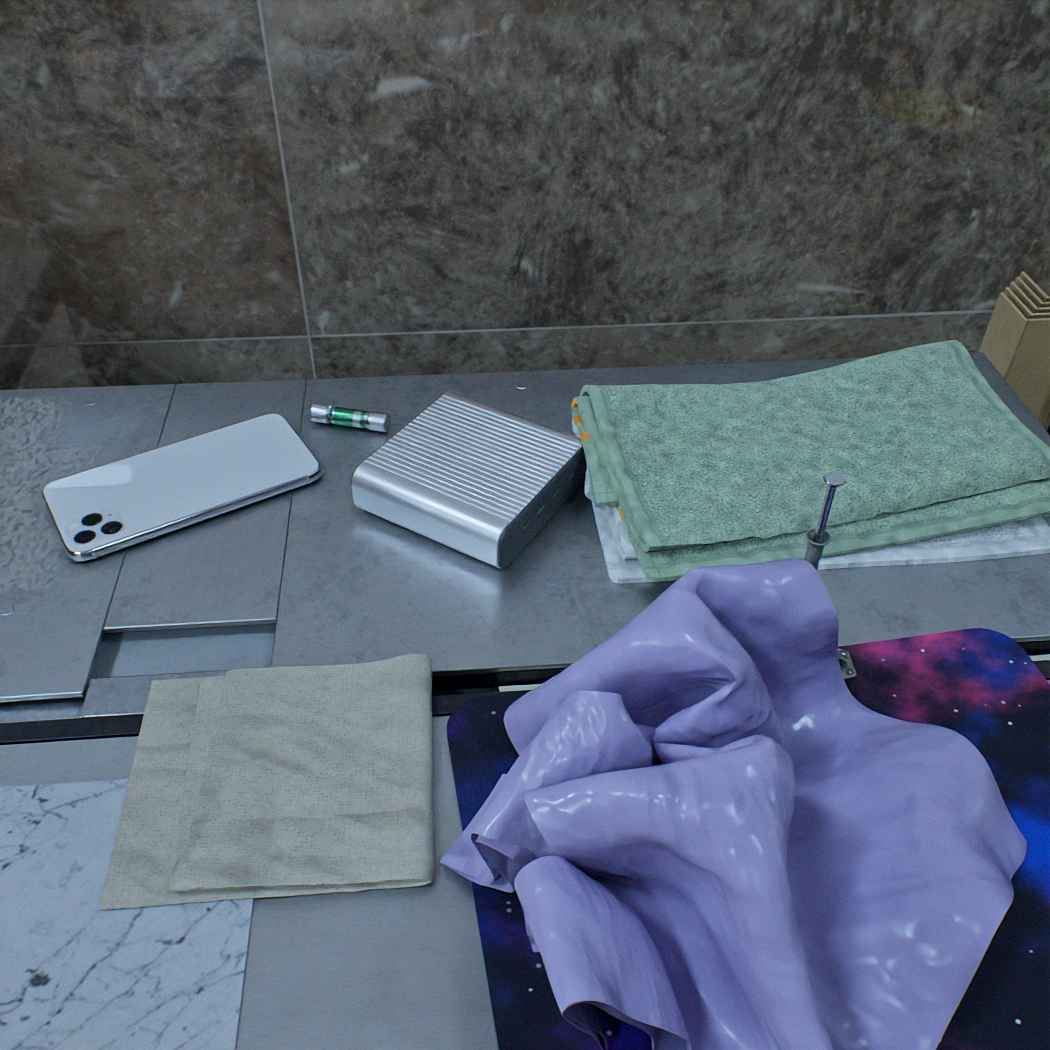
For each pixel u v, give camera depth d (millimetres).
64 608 561
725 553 580
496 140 927
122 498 617
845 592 576
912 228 1021
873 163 972
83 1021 396
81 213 940
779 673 476
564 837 370
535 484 594
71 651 537
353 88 887
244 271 990
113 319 1013
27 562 588
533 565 590
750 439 630
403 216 967
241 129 902
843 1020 389
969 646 543
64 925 424
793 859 442
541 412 705
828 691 502
